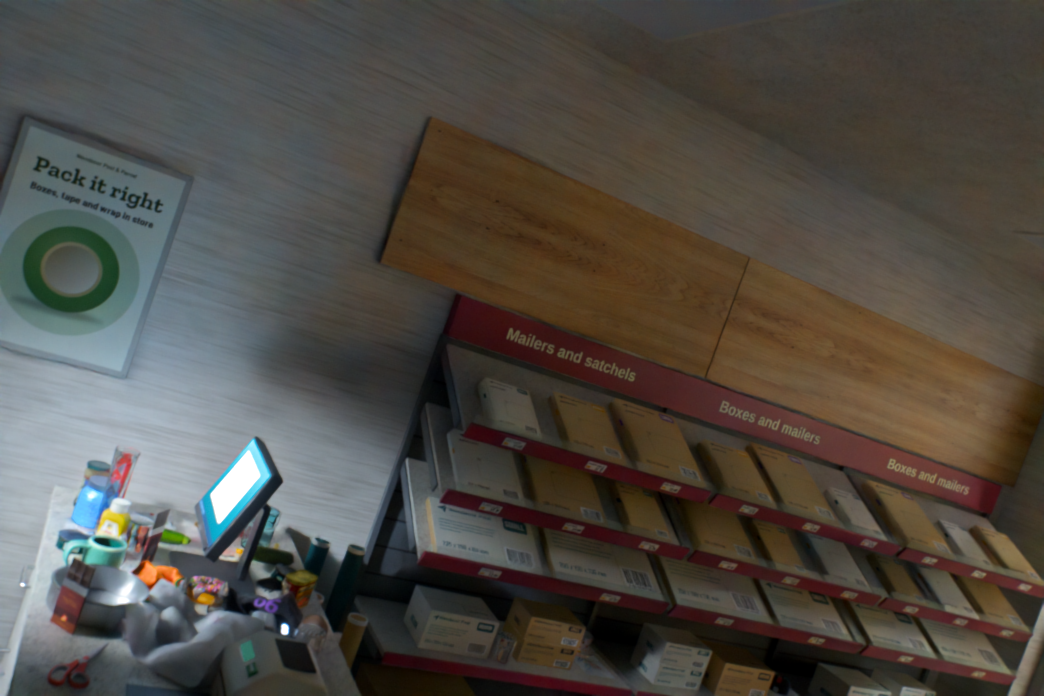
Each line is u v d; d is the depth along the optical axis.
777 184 3.526
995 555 3.916
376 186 2.913
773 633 3.347
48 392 2.645
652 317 3.385
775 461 3.498
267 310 2.848
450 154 2.967
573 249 3.205
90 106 2.554
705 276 3.445
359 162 2.878
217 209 2.736
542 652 3.068
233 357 2.833
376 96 2.861
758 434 3.636
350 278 2.934
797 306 3.645
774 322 3.614
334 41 2.781
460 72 2.953
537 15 2.988
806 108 2.948
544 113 3.094
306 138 2.801
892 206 3.774
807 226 3.620
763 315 3.586
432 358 3.061
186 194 2.677
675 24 2.591
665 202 3.343
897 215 3.794
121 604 1.967
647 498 3.204
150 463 2.793
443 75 2.933
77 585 1.907
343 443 3.025
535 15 2.995
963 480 4.157
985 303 4.091
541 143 3.109
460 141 2.973
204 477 2.865
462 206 3.015
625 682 3.239
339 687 2.089
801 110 2.986
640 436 3.118
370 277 2.959
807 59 2.528
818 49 2.430
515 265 3.129
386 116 2.885
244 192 2.758
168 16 2.591
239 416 2.874
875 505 3.741
